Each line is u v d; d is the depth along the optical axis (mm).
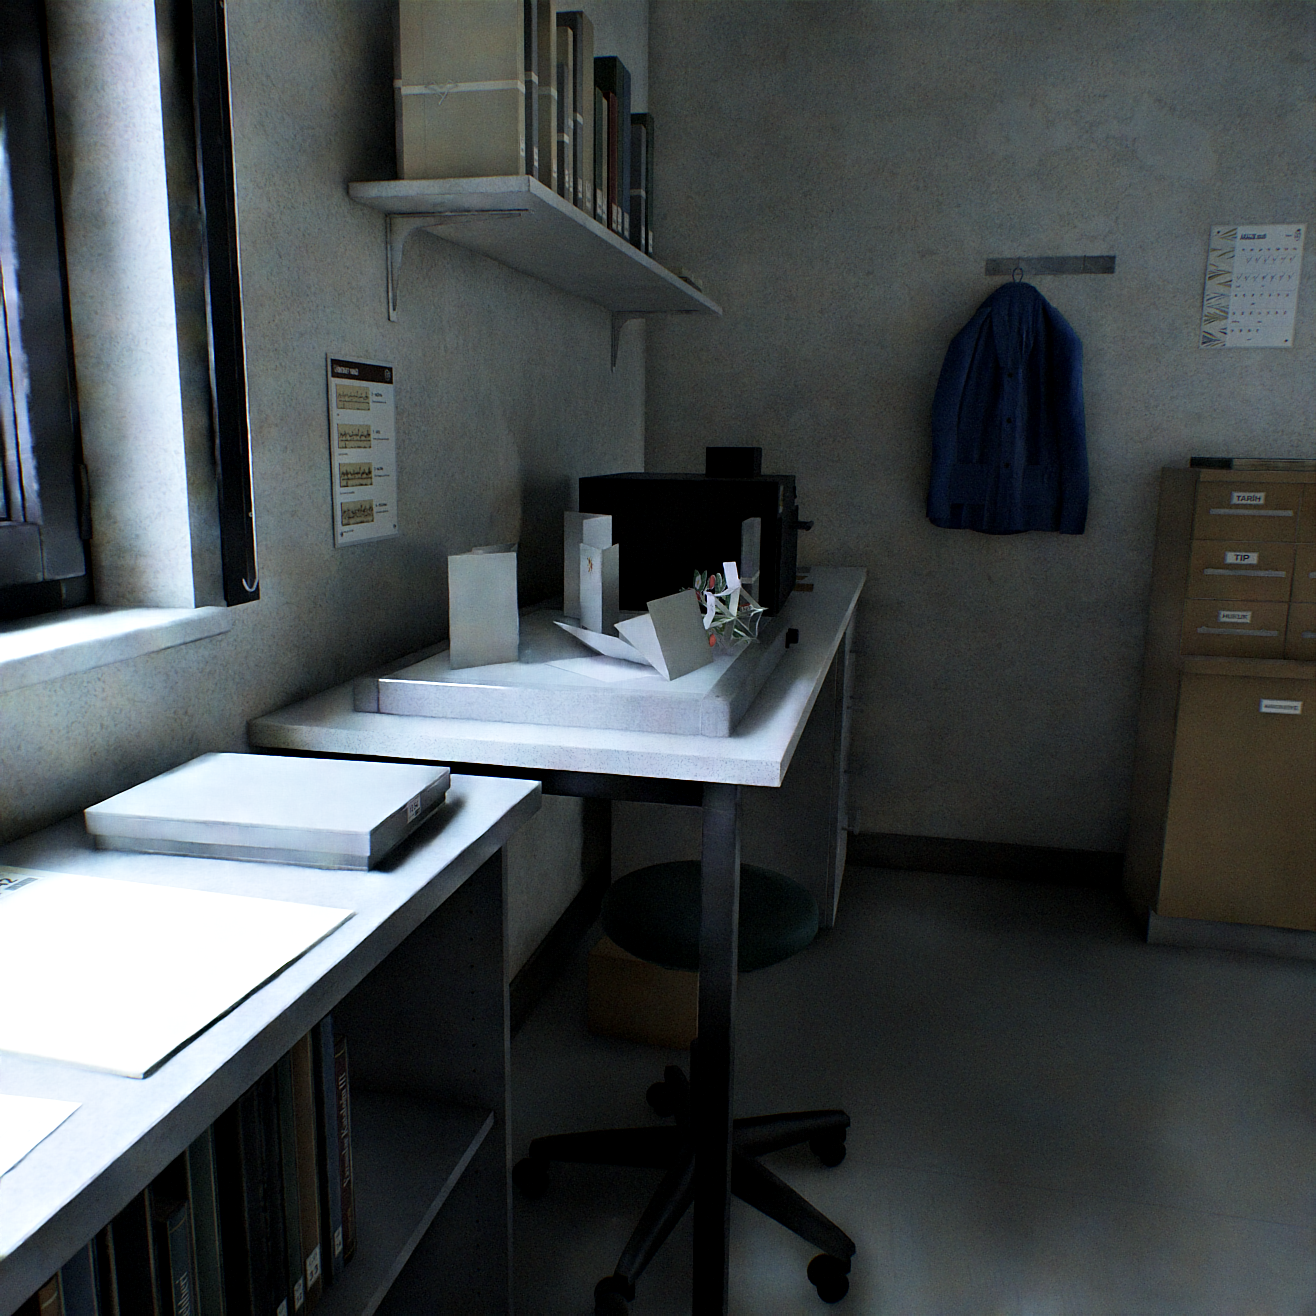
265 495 1386
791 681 1642
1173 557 2781
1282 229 2806
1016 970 2679
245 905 874
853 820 3333
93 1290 709
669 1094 2026
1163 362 2924
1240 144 2796
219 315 1217
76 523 1219
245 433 1276
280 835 958
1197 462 2831
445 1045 1284
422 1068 1296
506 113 1498
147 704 1192
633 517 2146
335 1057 997
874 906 3039
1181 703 2649
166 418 1225
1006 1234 1782
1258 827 2662
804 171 3032
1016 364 2916
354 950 814
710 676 1454
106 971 764
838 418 3131
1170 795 2693
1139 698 3091
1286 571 2576
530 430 2310
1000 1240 1768
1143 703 3037
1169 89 2808
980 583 3128
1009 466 2965
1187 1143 2021
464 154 1521
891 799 3296
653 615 1422
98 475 1256
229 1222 870
